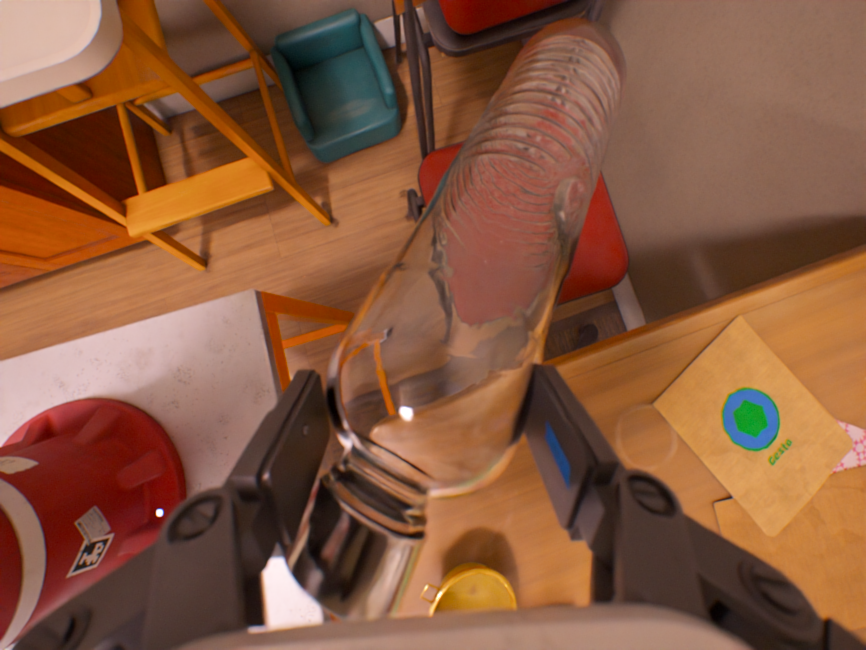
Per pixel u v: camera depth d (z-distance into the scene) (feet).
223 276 3.411
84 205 2.500
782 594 0.168
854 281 0.956
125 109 2.879
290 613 0.942
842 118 1.399
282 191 3.506
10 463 0.765
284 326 3.368
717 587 0.177
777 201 1.730
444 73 3.658
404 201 3.510
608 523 0.218
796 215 1.666
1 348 3.315
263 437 0.236
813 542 0.876
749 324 0.940
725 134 1.883
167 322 1.018
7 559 0.647
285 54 3.066
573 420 0.260
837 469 0.899
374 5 3.198
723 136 1.898
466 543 0.875
